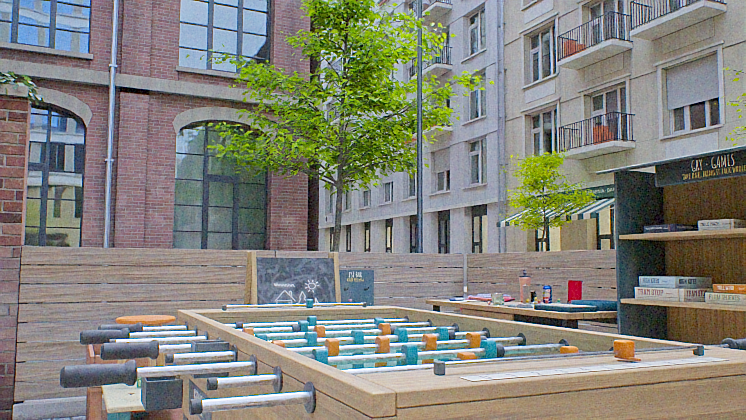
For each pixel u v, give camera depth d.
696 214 3.381
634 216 3.477
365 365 1.664
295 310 2.028
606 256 4.186
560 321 3.961
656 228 3.264
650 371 0.864
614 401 0.832
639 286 3.455
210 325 1.509
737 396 0.933
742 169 2.781
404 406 0.704
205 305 4.707
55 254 4.310
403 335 1.580
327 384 0.809
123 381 1.029
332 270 4.356
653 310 3.487
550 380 0.791
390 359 1.238
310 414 0.861
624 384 0.842
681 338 3.434
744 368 0.944
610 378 0.832
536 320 3.883
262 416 1.074
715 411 0.911
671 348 0.983
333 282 4.338
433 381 0.761
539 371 0.834
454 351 1.302
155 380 1.944
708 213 3.317
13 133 4.250
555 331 1.457
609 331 4.136
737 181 3.178
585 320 3.995
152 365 2.811
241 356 1.222
